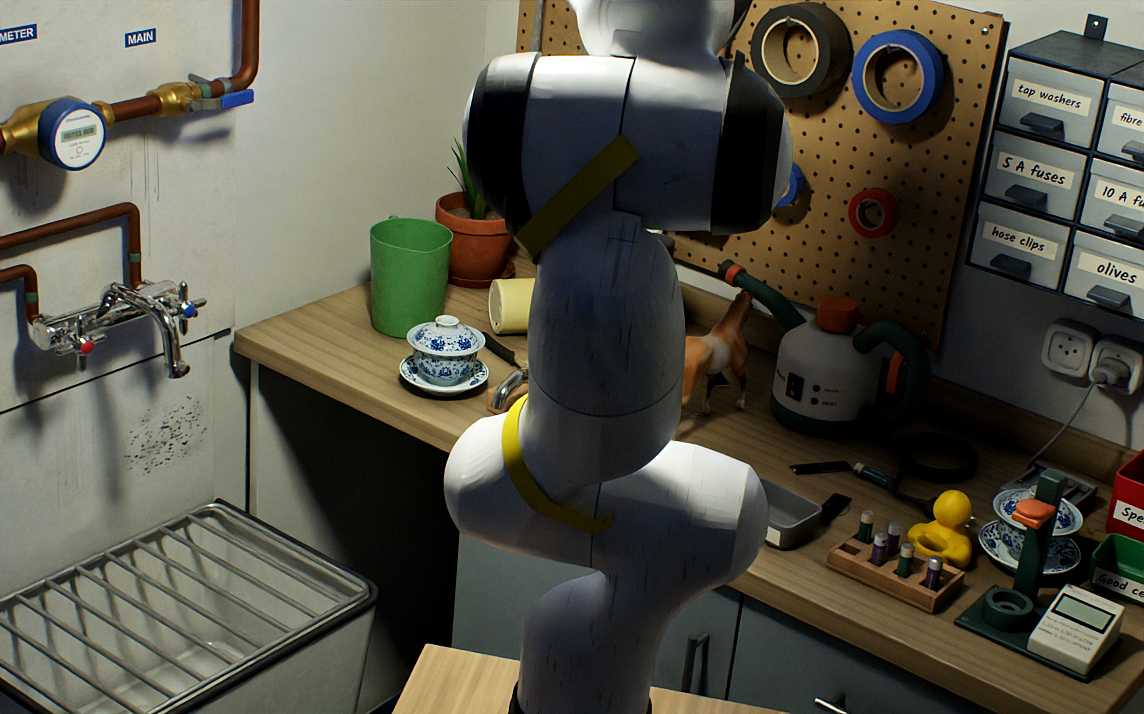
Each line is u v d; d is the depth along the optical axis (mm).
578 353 1123
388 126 2452
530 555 1343
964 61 2083
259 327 2316
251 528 2362
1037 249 1958
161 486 2309
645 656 1374
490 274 2511
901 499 2054
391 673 2855
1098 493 2115
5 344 2009
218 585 2427
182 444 2314
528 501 1277
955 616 1834
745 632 1924
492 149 1110
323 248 2428
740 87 1108
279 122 2274
